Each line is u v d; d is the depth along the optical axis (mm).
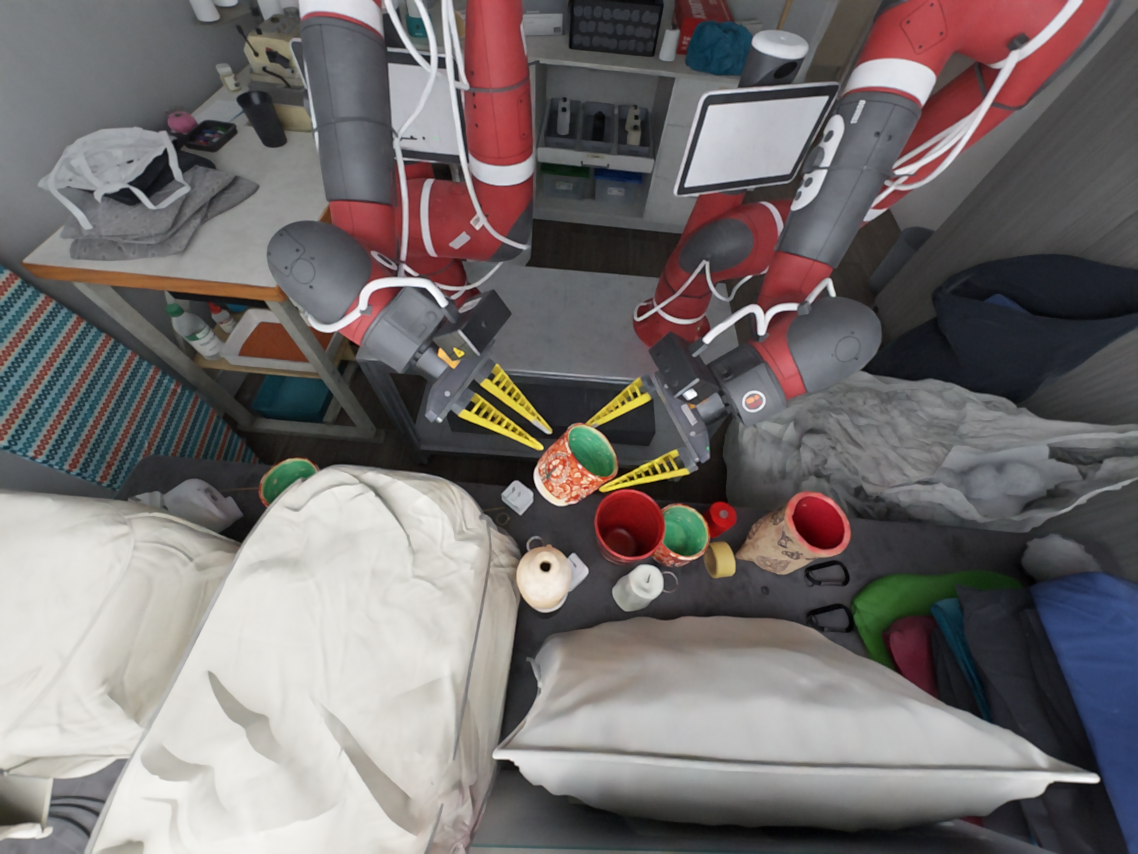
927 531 759
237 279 917
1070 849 412
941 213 2250
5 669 332
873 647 641
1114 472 935
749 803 357
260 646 403
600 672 437
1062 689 441
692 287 914
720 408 494
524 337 1085
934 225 2287
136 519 414
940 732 386
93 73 1098
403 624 426
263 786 339
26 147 980
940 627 597
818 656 483
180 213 954
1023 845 380
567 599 660
